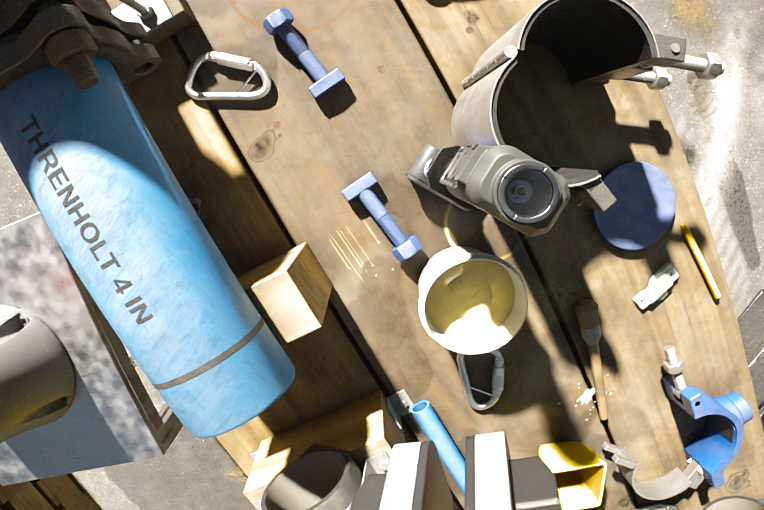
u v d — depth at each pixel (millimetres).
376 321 629
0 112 319
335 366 643
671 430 688
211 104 577
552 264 617
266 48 545
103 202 341
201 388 374
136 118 380
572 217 603
